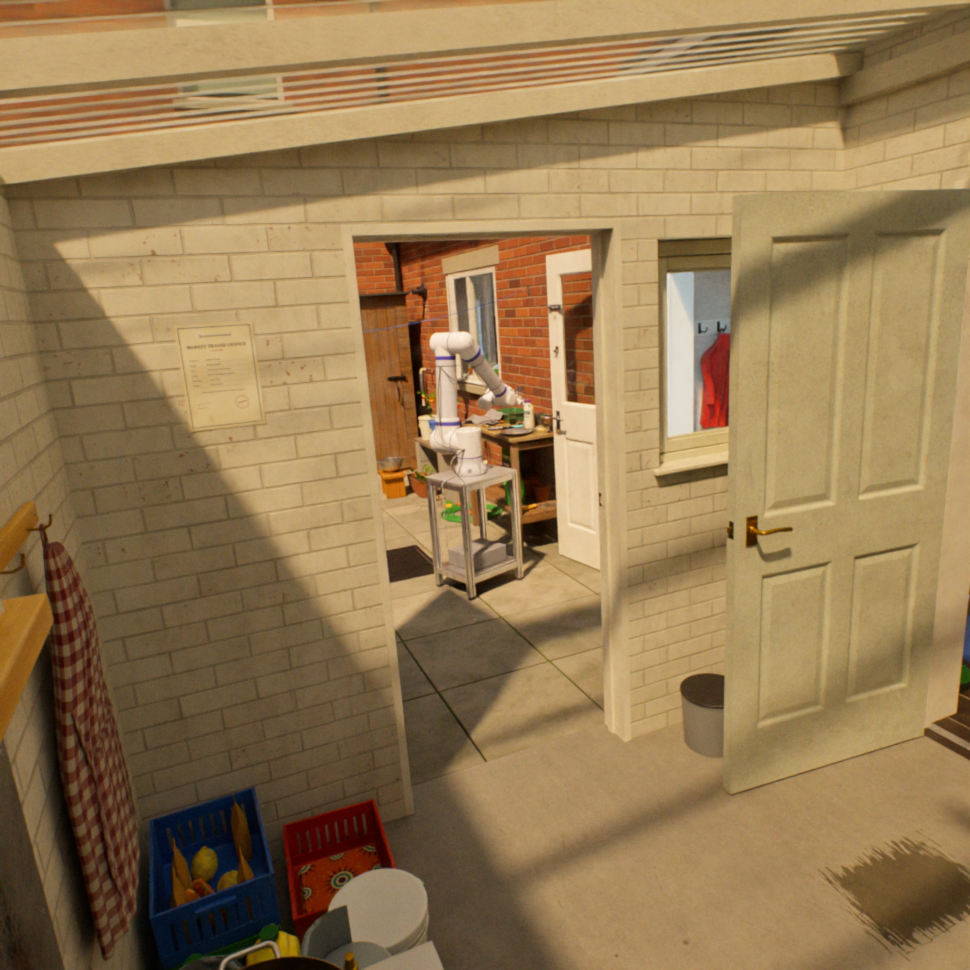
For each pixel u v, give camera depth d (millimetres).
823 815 2417
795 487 2336
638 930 2029
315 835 2347
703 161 2491
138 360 1927
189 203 1900
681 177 2469
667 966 1915
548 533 5550
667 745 2848
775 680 2490
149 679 2106
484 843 2397
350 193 2054
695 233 2537
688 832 2383
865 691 2649
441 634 3953
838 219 2162
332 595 2277
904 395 2396
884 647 2622
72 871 1333
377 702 2416
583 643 3738
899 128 2511
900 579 2573
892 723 2717
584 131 2296
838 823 2377
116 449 1950
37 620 389
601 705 3160
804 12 1638
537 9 1397
